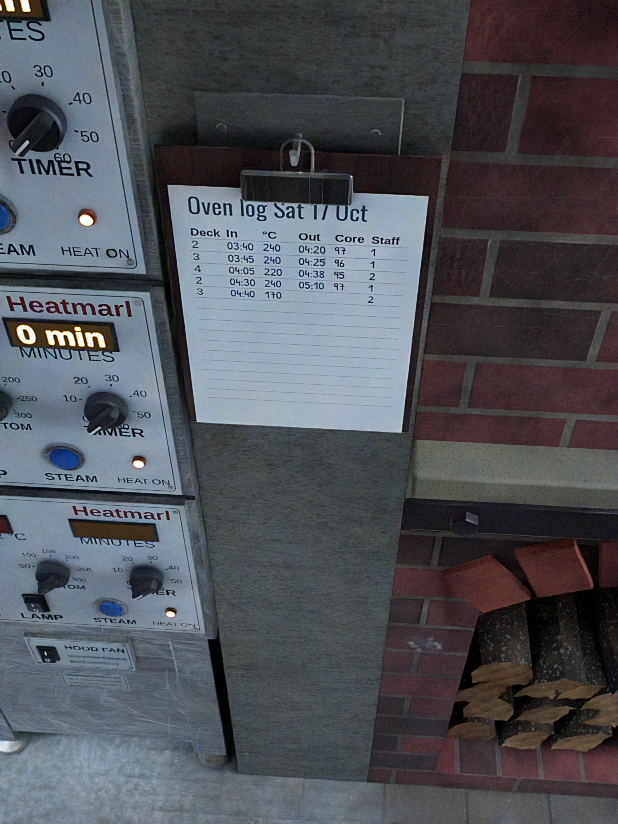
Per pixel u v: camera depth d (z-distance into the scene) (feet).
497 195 2.525
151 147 2.480
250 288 2.732
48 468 3.389
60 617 4.217
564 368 2.997
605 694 5.092
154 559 3.804
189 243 2.625
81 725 5.502
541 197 2.522
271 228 2.571
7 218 2.531
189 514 3.620
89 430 3.054
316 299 2.747
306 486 3.549
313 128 2.390
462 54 2.235
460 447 3.283
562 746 5.620
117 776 5.777
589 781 5.537
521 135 2.386
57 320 2.824
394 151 2.425
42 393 3.084
